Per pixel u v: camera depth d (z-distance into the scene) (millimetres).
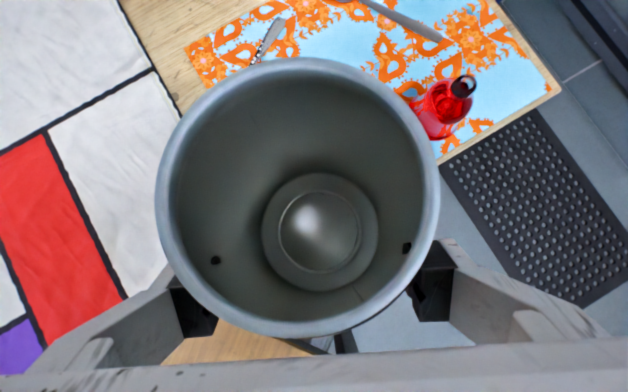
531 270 1211
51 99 401
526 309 64
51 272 370
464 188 1270
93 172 385
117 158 387
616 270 1213
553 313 60
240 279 106
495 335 72
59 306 365
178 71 403
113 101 397
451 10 401
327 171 172
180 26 411
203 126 71
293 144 129
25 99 402
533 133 1284
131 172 384
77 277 368
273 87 84
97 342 63
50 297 366
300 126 113
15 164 389
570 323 58
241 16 407
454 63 391
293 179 175
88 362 59
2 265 373
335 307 108
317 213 168
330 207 169
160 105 395
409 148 84
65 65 406
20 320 364
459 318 81
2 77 407
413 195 93
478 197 1255
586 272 1206
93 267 370
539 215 1245
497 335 72
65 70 405
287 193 177
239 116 91
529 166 1267
